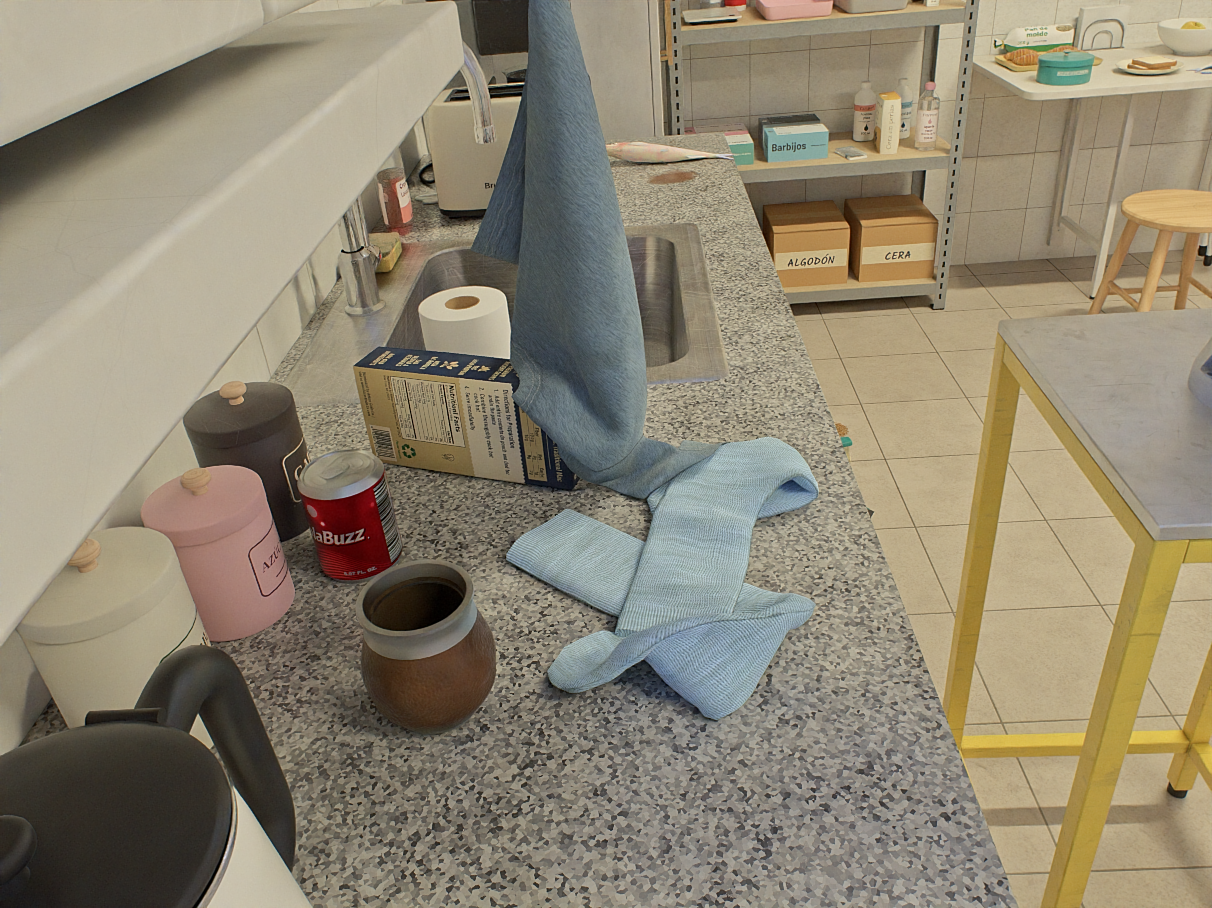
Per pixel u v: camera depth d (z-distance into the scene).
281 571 0.735
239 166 0.152
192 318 0.129
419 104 0.272
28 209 0.140
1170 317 1.143
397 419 0.887
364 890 0.534
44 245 0.124
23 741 0.650
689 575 0.717
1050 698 1.773
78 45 0.122
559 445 0.804
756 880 0.521
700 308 1.181
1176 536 0.813
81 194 0.145
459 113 1.484
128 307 0.113
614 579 0.737
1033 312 3.191
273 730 0.641
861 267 3.238
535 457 0.853
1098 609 1.964
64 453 0.100
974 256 3.576
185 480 0.686
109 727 0.354
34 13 0.113
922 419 2.659
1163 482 0.861
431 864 0.545
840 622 0.689
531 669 0.672
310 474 0.747
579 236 0.735
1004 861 1.500
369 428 0.907
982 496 1.276
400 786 0.594
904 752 0.586
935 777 0.569
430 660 0.582
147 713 0.360
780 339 1.095
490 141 1.139
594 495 0.852
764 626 0.618
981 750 1.530
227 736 0.440
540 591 0.744
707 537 0.758
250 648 0.713
